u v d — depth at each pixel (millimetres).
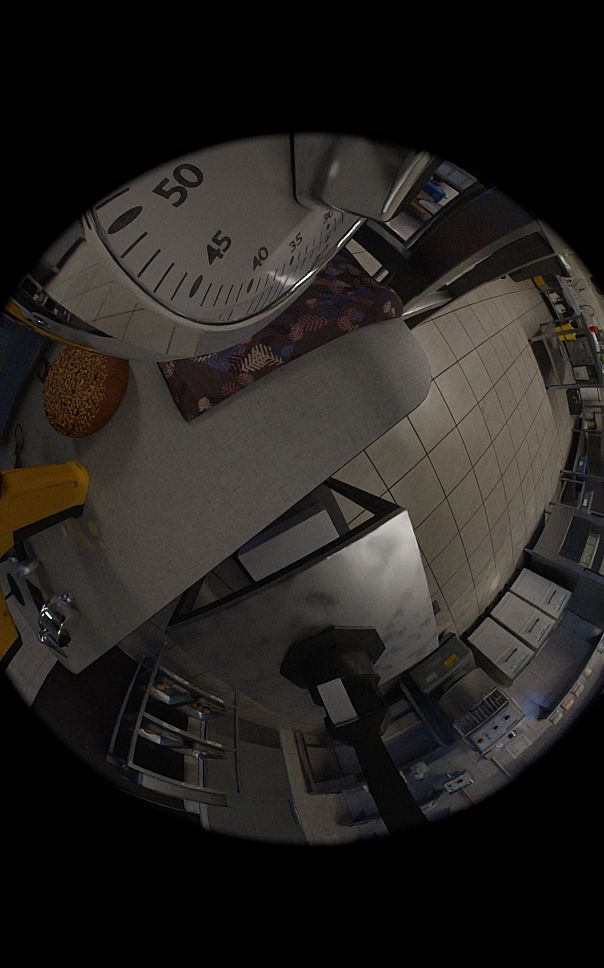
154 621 886
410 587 344
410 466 1014
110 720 315
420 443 1006
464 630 1482
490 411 1089
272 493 171
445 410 1008
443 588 1245
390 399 177
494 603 1541
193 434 151
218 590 929
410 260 135
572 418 1635
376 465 976
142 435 141
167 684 688
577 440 1799
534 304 1137
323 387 165
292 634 312
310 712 382
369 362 168
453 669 1013
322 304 135
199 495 160
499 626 1217
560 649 639
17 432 86
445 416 1014
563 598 814
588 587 585
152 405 139
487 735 415
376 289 140
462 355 980
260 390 156
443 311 907
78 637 144
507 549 1394
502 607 1329
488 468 1153
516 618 1125
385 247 144
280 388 158
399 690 1485
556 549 1091
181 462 153
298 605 303
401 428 971
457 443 1059
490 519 1242
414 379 179
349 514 990
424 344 921
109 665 659
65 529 131
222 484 162
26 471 60
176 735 433
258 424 160
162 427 145
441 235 78
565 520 1149
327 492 793
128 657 855
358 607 327
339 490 571
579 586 710
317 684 261
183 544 163
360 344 164
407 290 179
